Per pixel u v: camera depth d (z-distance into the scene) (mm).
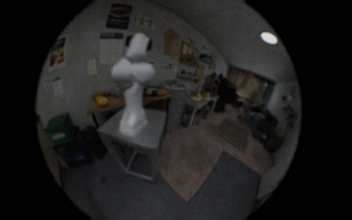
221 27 943
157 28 899
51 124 340
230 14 487
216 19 761
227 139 1660
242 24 559
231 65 3789
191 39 1396
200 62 1976
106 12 367
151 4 586
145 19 717
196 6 583
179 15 912
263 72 2109
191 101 1529
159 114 681
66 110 589
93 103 674
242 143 1531
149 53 1061
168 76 1518
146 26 793
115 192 589
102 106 648
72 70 496
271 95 2452
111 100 785
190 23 1132
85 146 893
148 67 377
